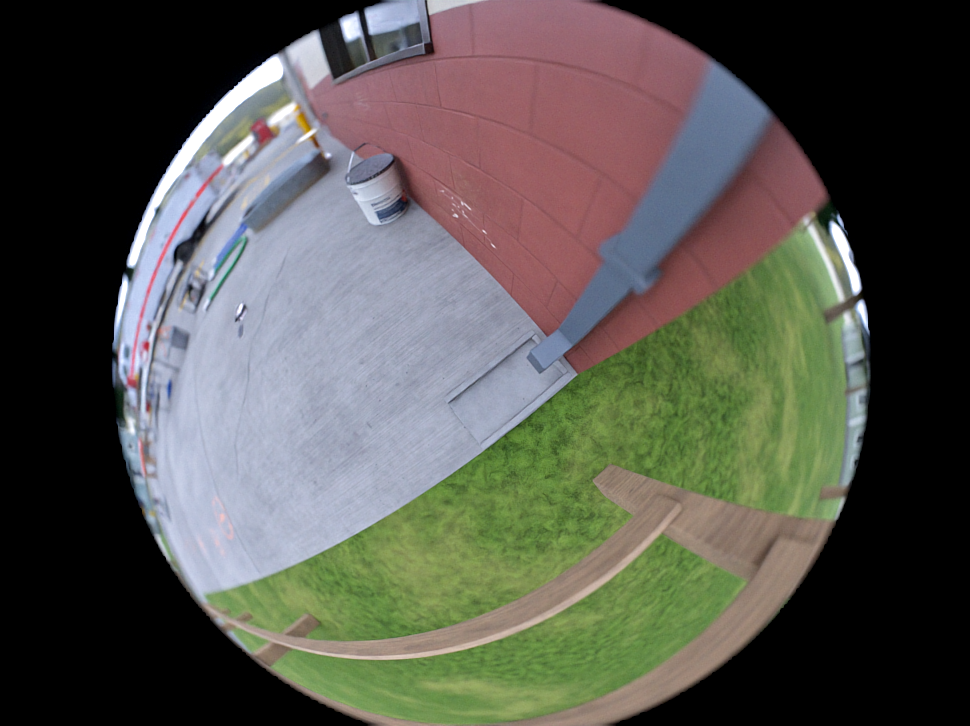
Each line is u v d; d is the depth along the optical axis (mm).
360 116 793
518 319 1115
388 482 955
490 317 1119
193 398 1035
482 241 971
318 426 1010
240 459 941
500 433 945
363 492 940
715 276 251
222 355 1124
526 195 530
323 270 1224
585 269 563
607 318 618
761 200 91
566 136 291
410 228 1265
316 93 794
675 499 449
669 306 392
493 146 454
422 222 1273
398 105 509
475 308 1130
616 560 392
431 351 1087
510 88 248
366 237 1266
